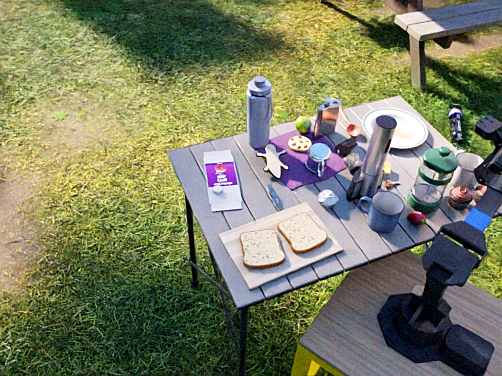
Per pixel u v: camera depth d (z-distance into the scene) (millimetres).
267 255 1225
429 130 1650
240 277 1204
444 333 1318
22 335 1816
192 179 1436
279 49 3318
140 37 3358
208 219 1331
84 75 3024
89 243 2125
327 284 2032
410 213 1356
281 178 1454
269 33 3496
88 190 2343
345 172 1486
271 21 3613
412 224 1351
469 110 2900
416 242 1307
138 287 1960
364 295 1401
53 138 2596
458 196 1370
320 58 3289
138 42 3329
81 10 3601
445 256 975
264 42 3405
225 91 2940
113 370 1723
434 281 1000
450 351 1247
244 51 3309
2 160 2462
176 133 2672
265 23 3600
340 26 3613
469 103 2968
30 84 2915
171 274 2028
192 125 2727
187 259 2084
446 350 1254
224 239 1271
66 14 3561
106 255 2085
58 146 2556
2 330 1826
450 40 2792
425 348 1286
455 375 1247
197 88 2980
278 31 3524
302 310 1941
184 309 1921
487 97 3051
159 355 1785
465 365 1243
